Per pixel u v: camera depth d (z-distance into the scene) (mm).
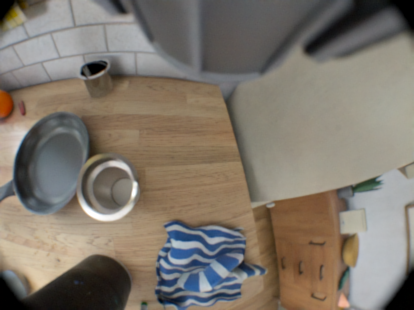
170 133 274
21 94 141
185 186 240
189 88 352
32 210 86
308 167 192
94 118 224
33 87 167
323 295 376
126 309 101
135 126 252
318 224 637
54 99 193
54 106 188
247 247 225
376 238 338
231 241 206
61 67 183
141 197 204
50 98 188
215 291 161
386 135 68
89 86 204
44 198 120
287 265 792
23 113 134
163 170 238
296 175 217
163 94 312
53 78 194
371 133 88
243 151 384
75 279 55
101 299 55
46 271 68
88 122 215
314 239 636
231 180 278
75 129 188
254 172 337
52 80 196
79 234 134
